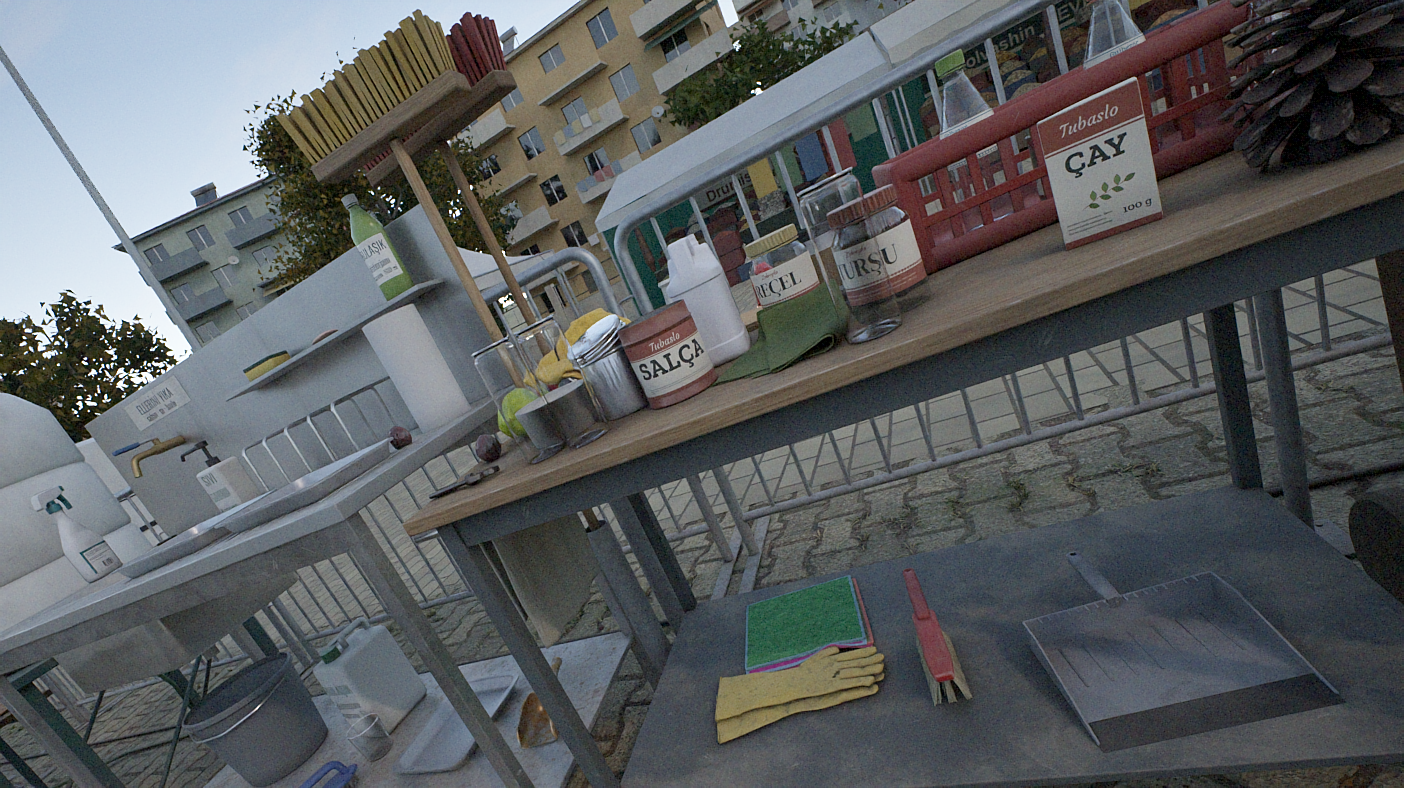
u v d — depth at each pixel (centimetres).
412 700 176.0
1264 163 55.4
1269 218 48.6
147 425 184.2
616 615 159.0
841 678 107.8
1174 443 166.4
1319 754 68.6
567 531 130.4
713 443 73.4
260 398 166.9
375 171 139.8
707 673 128.7
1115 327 57.1
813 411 68.4
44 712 186.8
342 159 120.8
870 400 66.1
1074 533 117.4
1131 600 93.3
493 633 250.2
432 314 141.2
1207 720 76.7
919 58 143.3
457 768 140.5
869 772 91.4
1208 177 64.0
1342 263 50.8
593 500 81.6
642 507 145.5
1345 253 50.5
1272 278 52.4
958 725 91.8
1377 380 153.1
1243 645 83.0
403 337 124.3
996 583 114.7
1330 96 50.4
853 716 101.9
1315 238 50.6
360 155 120.1
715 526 210.4
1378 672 73.3
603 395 86.7
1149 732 78.5
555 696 99.4
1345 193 46.8
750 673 119.4
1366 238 49.7
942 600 117.0
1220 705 77.3
